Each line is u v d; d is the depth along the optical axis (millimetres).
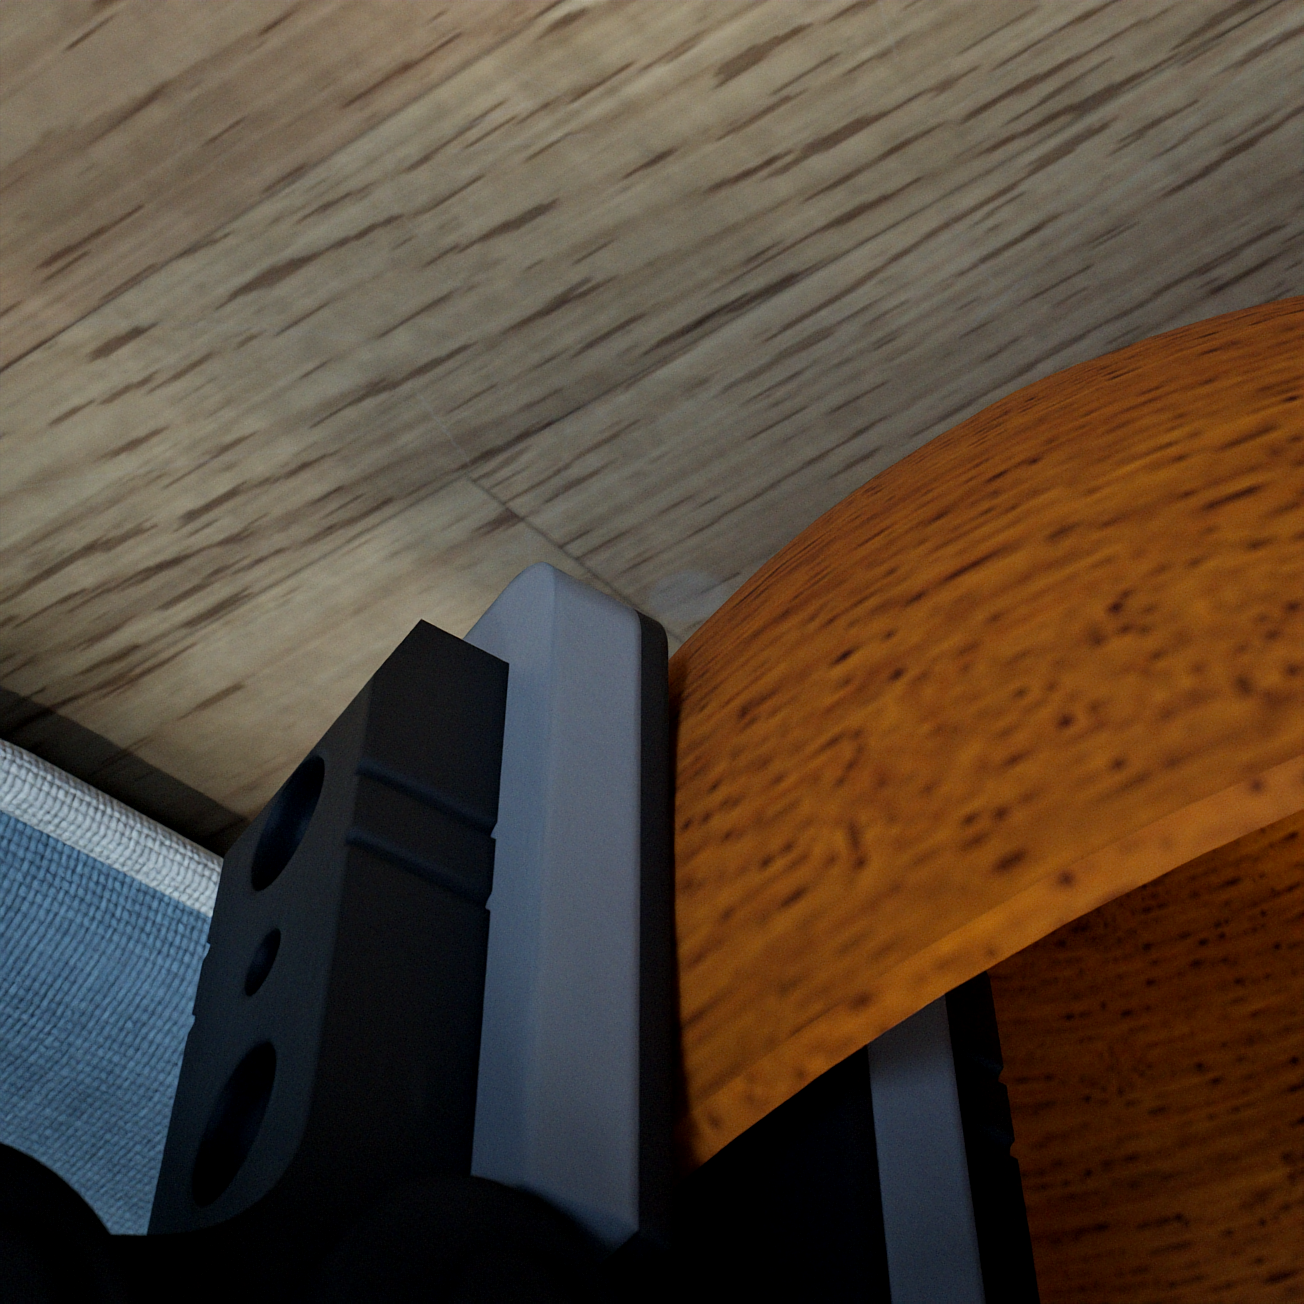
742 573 262
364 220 222
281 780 281
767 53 213
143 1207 277
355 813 100
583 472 249
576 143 218
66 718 270
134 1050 266
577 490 250
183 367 234
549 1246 83
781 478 252
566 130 217
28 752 258
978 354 241
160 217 220
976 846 93
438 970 96
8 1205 71
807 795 100
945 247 231
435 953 97
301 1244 83
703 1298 100
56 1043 261
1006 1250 104
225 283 226
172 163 216
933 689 100
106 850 262
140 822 265
